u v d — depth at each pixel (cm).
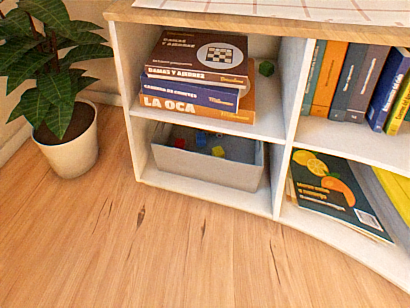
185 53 84.3
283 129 78.6
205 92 77.5
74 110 118.4
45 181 113.8
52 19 78.0
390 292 89.1
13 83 80.2
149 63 80.6
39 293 88.6
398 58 67.6
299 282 86.7
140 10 71.0
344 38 57.1
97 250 92.8
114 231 96.5
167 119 84.8
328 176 100.4
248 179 93.7
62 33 78.9
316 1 68.3
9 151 124.1
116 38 75.2
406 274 85.6
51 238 97.2
